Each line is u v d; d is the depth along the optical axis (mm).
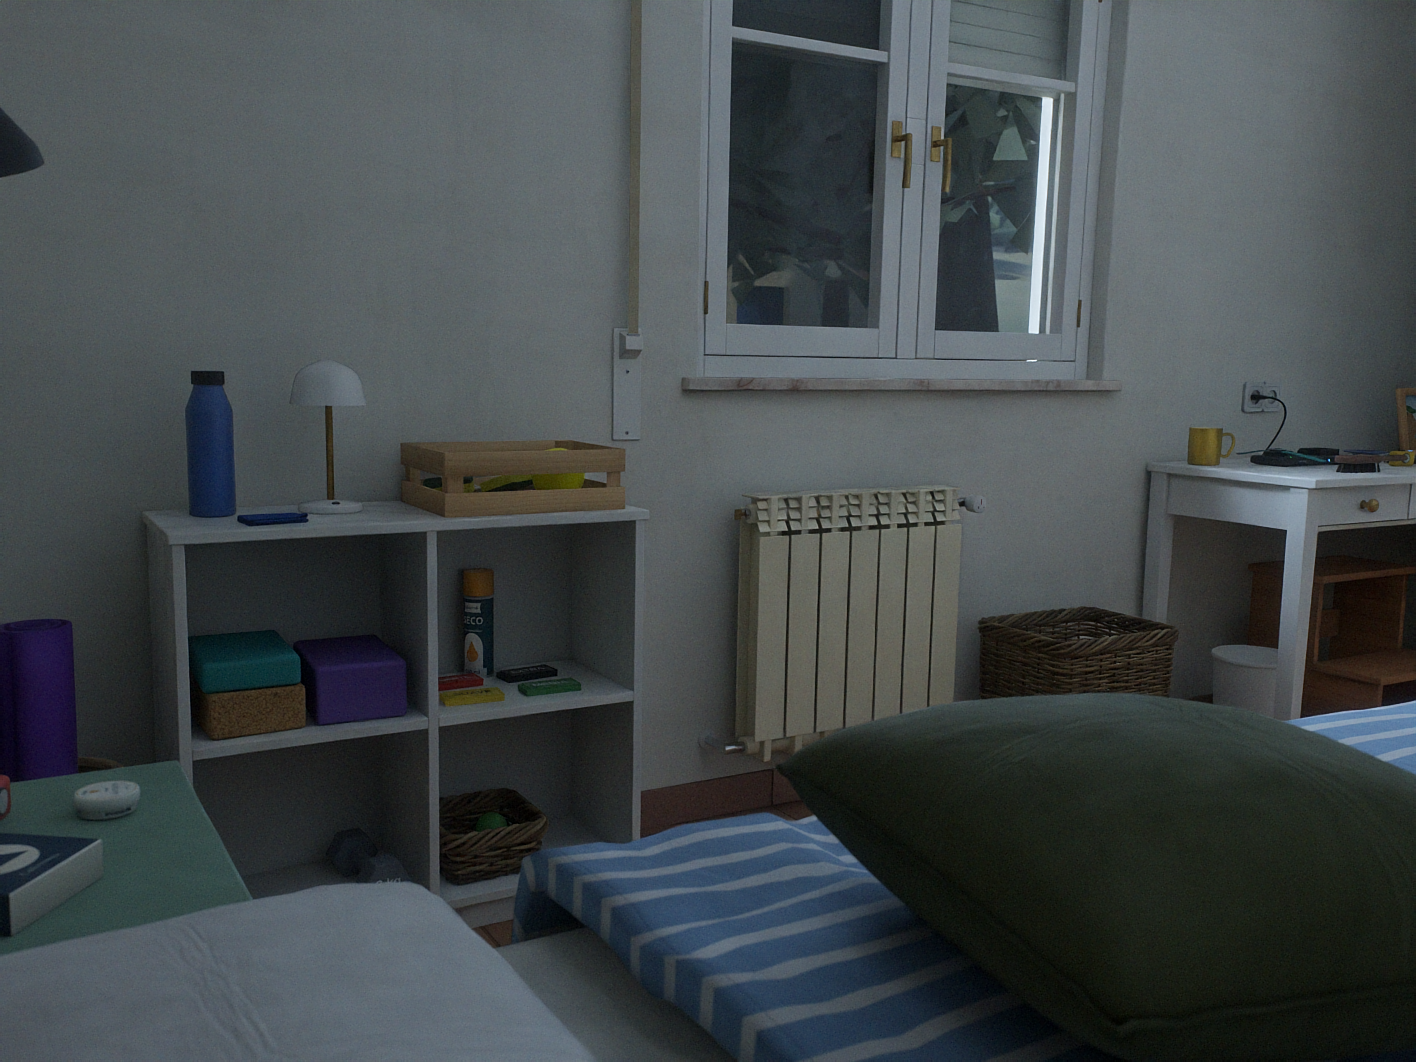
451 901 2250
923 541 2911
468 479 2336
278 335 2268
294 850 2385
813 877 1038
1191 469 3291
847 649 2845
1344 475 3110
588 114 2505
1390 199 3793
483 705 2268
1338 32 3577
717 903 972
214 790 2298
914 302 3037
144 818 1245
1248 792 763
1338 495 3089
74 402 2122
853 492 2806
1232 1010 661
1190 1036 659
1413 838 751
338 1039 642
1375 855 732
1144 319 3353
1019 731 869
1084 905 694
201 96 2158
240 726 2055
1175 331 3417
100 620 2185
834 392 2888
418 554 2183
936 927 843
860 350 2976
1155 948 660
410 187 2350
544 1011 747
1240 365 3565
